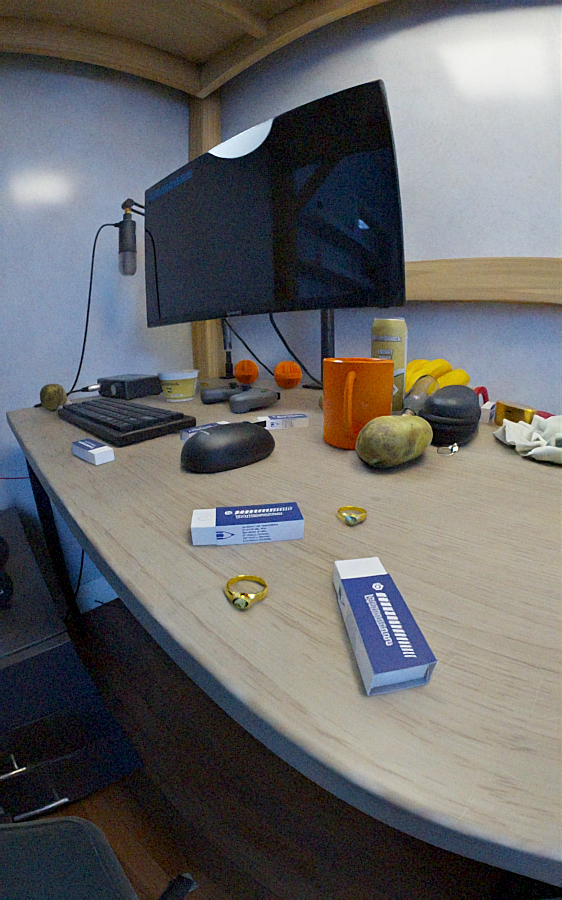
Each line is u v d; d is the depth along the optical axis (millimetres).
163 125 878
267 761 531
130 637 899
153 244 703
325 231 436
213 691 114
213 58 725
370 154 358
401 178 619
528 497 222
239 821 383
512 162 437
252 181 491
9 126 549
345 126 364
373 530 204
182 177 595
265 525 196
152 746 554
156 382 787
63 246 783
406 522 210
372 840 309
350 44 543
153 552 188
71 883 76
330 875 242
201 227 592
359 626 113
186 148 965
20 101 534
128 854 272
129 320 981
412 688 94
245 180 500
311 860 283
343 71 597
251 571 171
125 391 730
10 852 83
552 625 103
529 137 386
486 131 445
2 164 584
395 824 54
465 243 570
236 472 310
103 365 949
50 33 402
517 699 76
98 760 393
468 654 103
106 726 405
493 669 93
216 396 640
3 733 275
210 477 300
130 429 408
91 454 334
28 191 665
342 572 147
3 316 713
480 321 593
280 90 746
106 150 779
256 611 142
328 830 350
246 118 865
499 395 597
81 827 146
